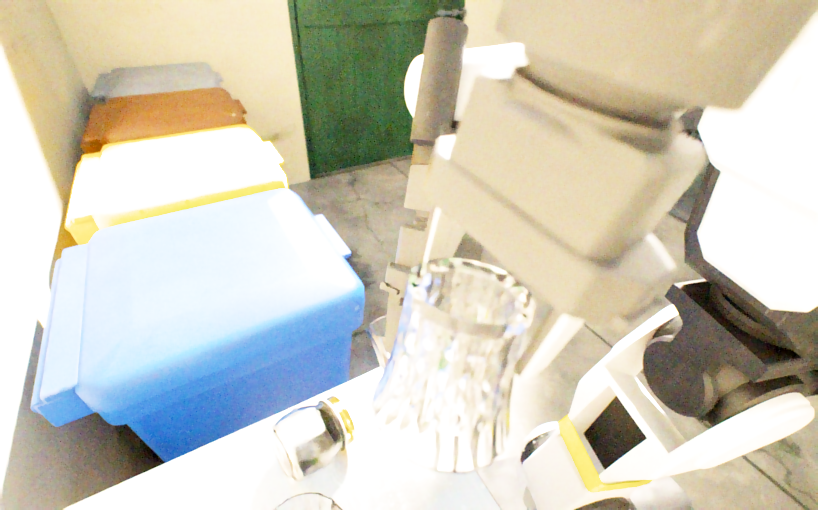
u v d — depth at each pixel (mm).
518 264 158
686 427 1442
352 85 2657
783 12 92
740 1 89
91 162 1129
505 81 148
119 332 614
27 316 763
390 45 2629
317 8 2288
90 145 1283
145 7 1902
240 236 820
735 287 388
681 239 2414
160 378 587
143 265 737
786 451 1382
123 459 981
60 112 1404
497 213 160
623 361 591
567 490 630
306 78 2471
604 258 139
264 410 805
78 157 1442
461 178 171
